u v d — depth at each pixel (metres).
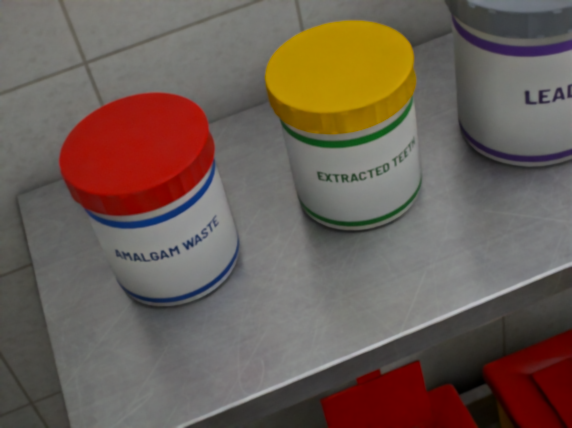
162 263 0.545
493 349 1.015
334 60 0.551
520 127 0.579
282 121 0.558
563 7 0.515
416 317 0.535
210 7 0.639
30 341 0.773
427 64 0.696
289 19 0.667
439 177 0.611
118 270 0.564
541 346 0.879
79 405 0.534
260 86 0.694
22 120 0.643
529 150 0.591
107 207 0.511
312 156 0.554
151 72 0.655
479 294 0.539
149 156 0.520
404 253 0.571
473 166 0.612
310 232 0.597
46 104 0.642
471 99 0.592
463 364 1.013
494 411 1.022
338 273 0.569
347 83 0.534
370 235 0.586
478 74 0.571
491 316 0.547
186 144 0.521
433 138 0.638
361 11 0.684
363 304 0.549
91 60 0.633
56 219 0.649
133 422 0.519
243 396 0.518
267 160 0.653
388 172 0.561
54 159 0.672
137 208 0.510
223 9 0.644
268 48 0.676
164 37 0.641
